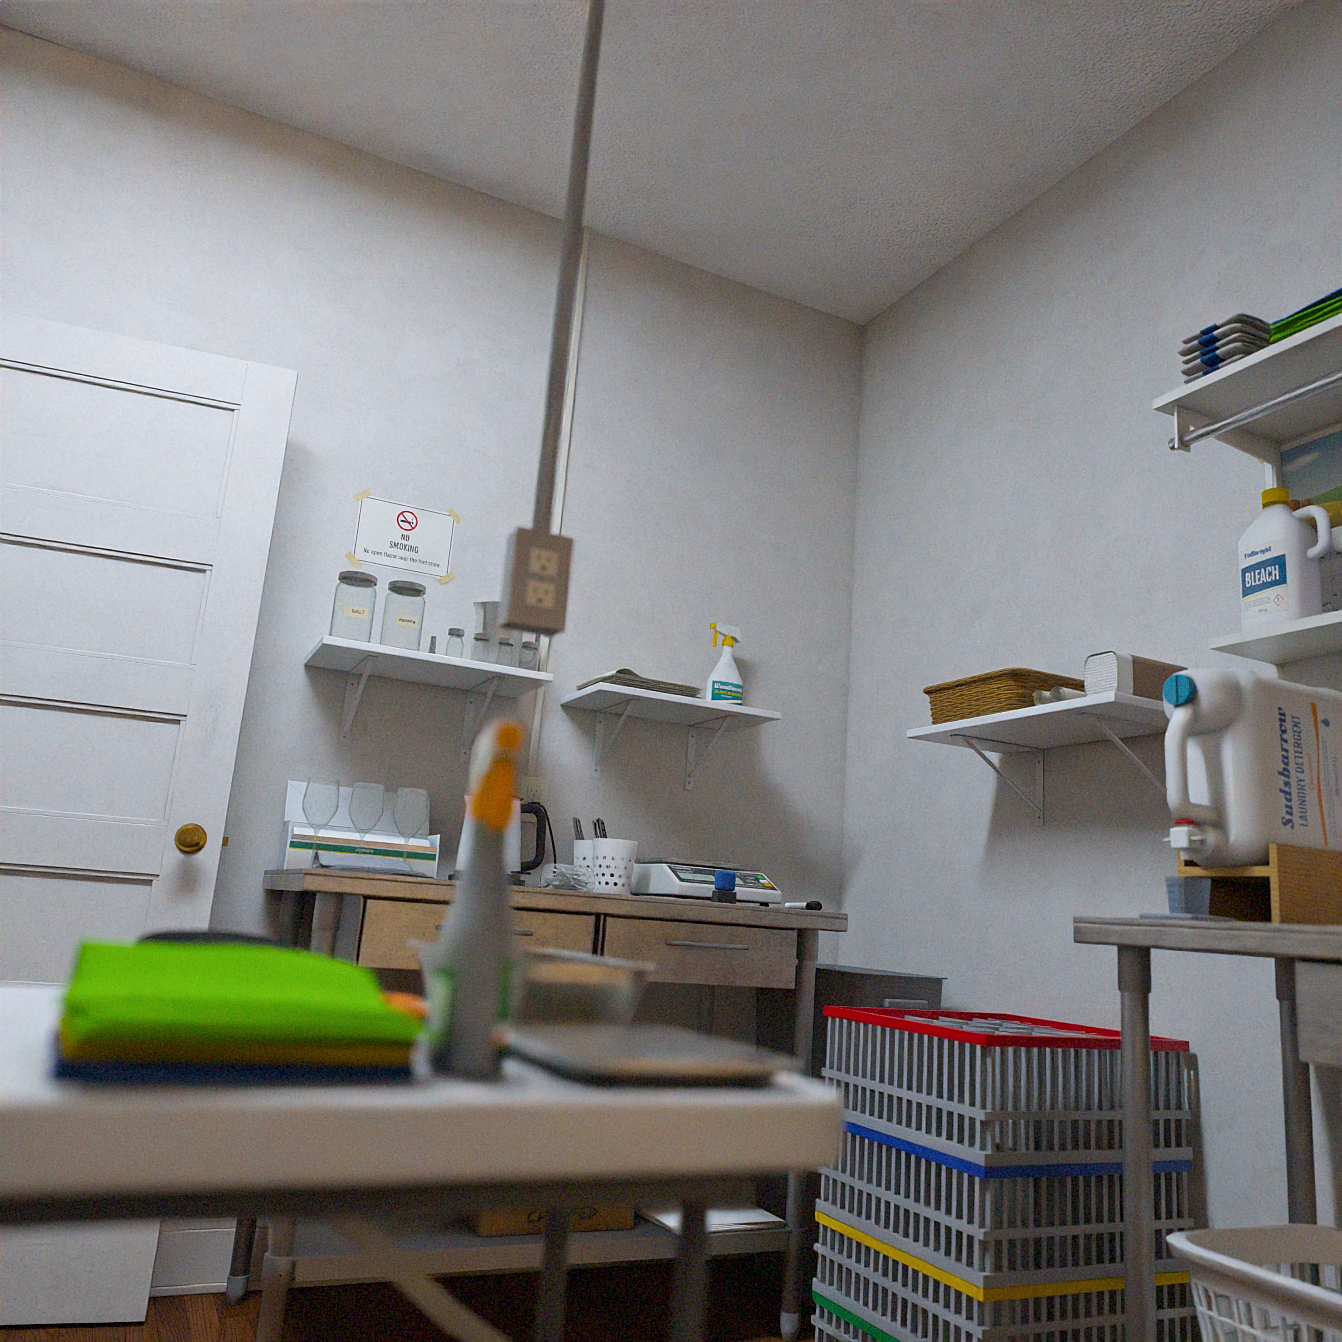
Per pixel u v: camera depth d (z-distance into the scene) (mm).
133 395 2525
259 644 2675
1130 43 2463
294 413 2806
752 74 2635
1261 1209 1981
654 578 3179
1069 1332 1910
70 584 2410
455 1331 900
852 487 3550
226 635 2479
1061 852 2536
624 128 2847
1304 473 2139
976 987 2710
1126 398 2584
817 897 3239
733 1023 3055
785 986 2465
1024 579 2792
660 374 3303
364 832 2670
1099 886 2423
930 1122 2093
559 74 2680
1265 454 2170
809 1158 722
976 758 2843
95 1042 601
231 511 2533
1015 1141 1931
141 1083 582
